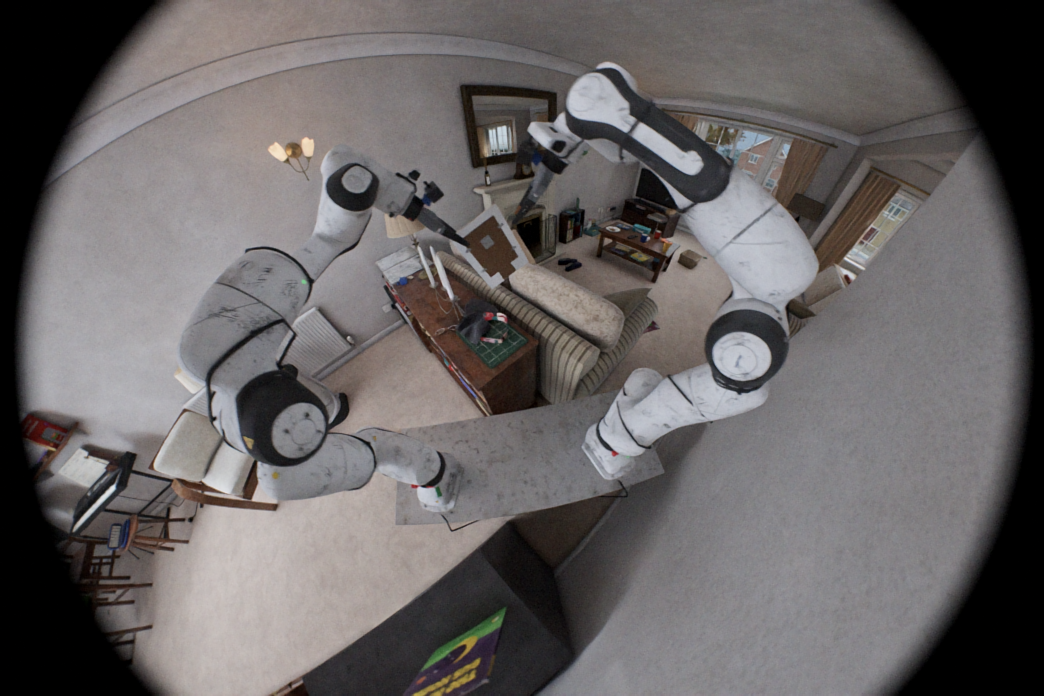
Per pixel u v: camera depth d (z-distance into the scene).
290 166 0.840
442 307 1.115
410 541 1.009
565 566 0.872
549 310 1.060
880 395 0.162
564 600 0.597
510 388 1.046
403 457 0.414
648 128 0.174
